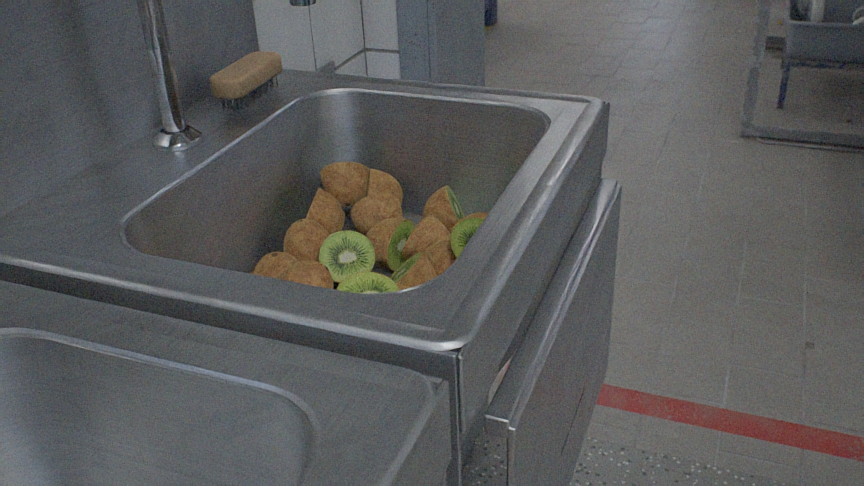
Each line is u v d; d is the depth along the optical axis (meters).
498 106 0.798
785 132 2.827
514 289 0.549
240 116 0.793
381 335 0.476
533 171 0.659
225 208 0.734
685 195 2.524
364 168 0.852
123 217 0.620
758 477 1.531
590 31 4.090
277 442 0.452
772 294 2.045
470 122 0.816
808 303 2.005
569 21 4.263
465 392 0.475
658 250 2.250
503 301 0.526
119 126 0.729
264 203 0.789
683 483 1.526
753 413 1.680
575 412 0.732
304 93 0.843
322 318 0.491
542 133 0.759
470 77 1.291
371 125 0.859
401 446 0.396
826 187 2.531
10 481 0.530
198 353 0.469
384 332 0.477
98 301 0.555
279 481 0.464
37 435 0.524
